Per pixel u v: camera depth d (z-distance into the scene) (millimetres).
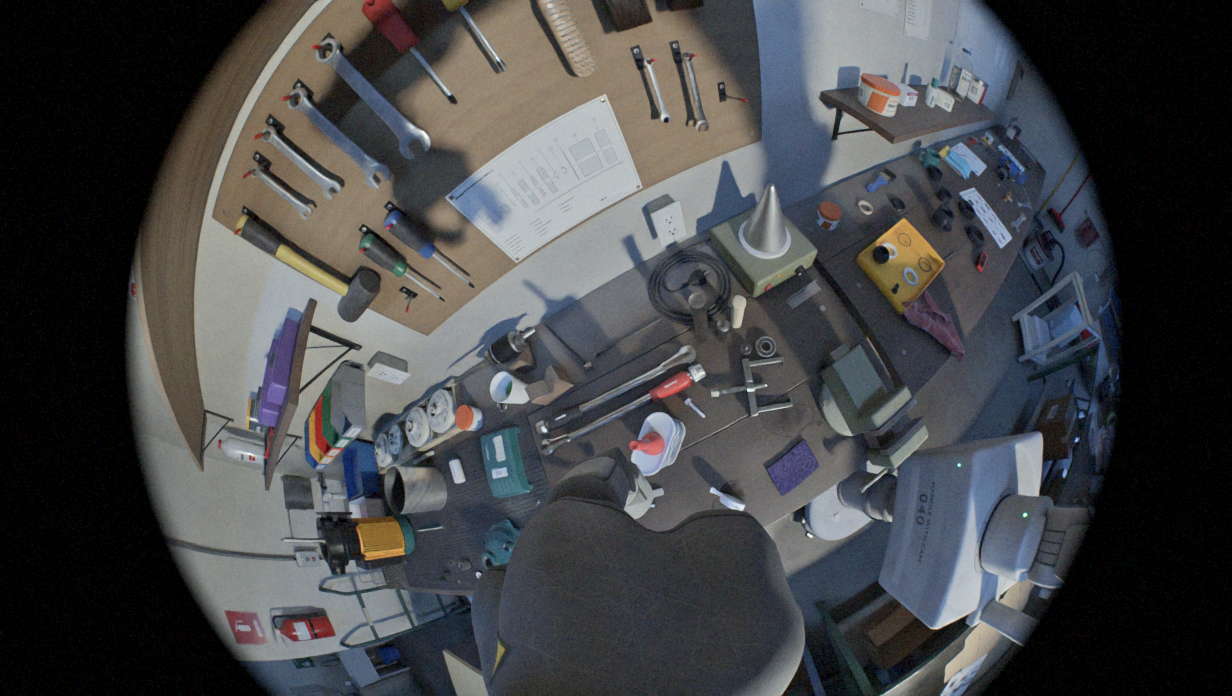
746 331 590
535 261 585
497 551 543
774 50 281
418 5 89
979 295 392
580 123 344
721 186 588
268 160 103
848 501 765
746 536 54
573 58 220
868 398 381
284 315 305
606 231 594
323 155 173
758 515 461
